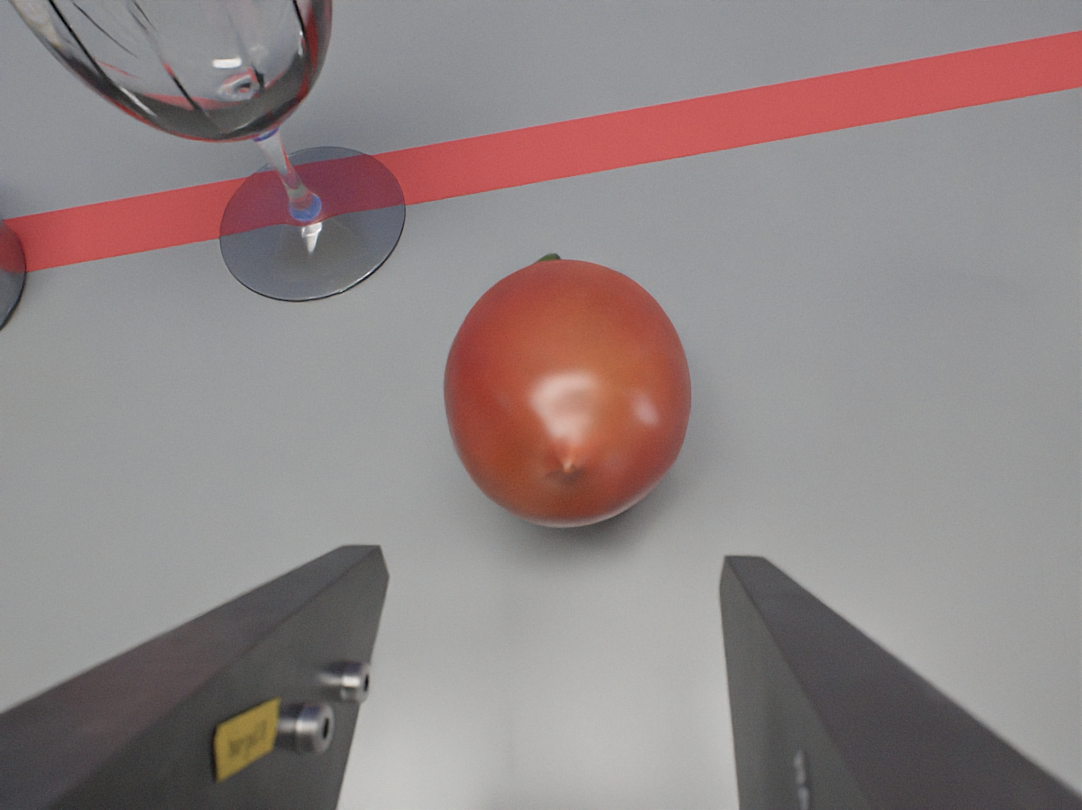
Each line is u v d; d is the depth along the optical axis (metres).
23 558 0.218
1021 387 0.218
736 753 0.121
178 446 0.229
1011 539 0.201
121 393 0.237
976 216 0.241
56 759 0.065
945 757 0.067
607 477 0.157
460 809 0.186
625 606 0.202
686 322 0.233
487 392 0.159
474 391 0.162
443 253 0.249
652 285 0.239
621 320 0.163
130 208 0.265
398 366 0.234
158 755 0.072
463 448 0.167
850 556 0.203
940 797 0.061
